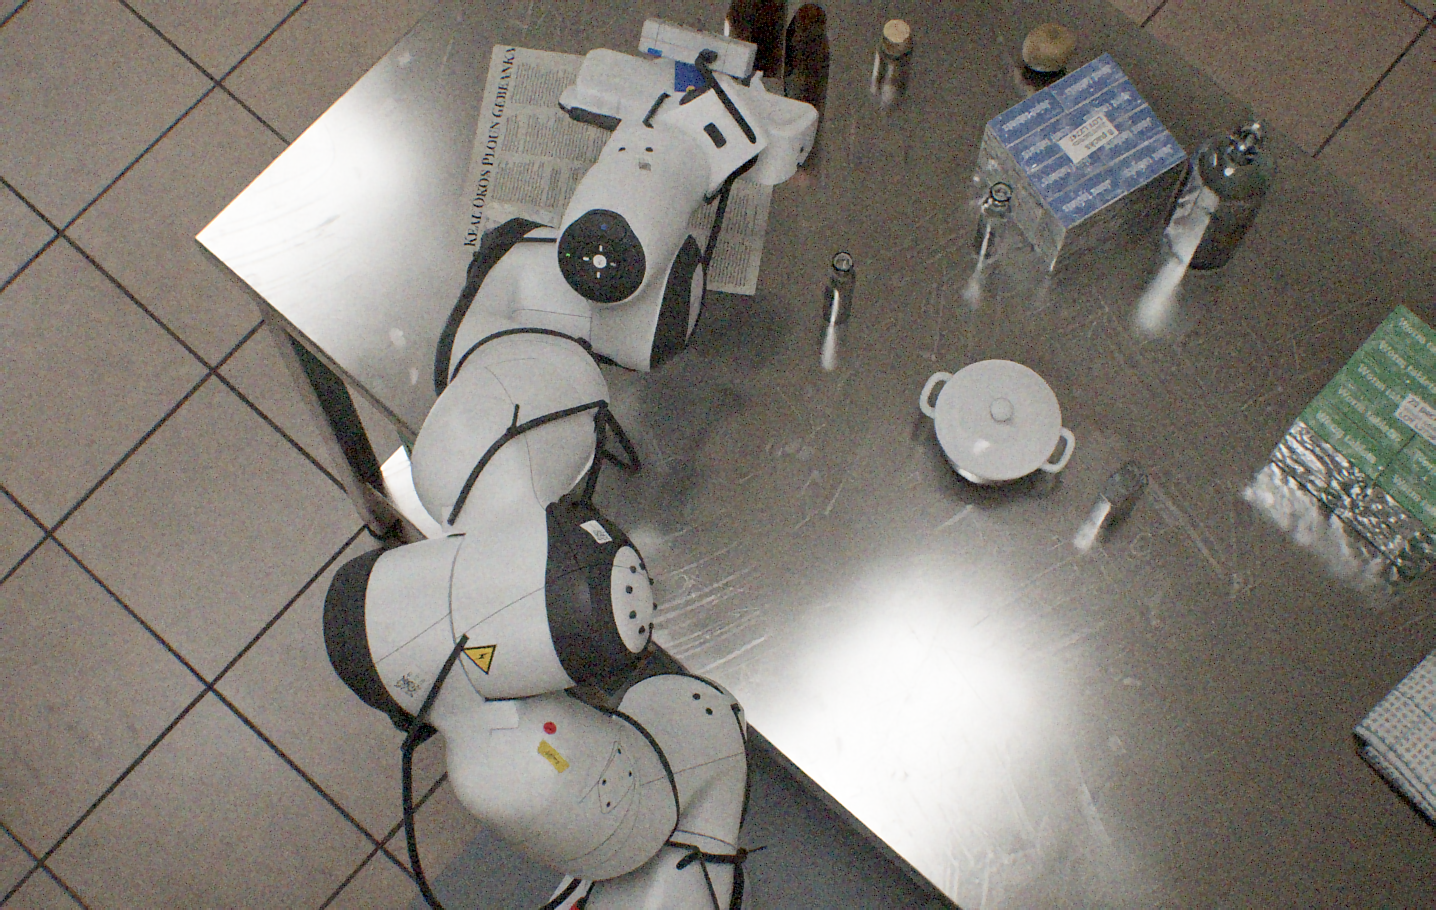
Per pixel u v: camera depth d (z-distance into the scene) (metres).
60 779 2.820
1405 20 3.168
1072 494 1.997
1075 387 2.029
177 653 2.875
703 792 1.666
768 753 1.957
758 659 1.949
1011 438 1.944
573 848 1.520
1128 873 1.889
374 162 2.100
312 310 2.053
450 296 2.057
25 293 3.033
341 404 2.477
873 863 2.056
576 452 1.527
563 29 2.145
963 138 2.108
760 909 2.043
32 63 3.145
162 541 2.921
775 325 2.048
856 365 2.036
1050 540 1.983
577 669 1.430
